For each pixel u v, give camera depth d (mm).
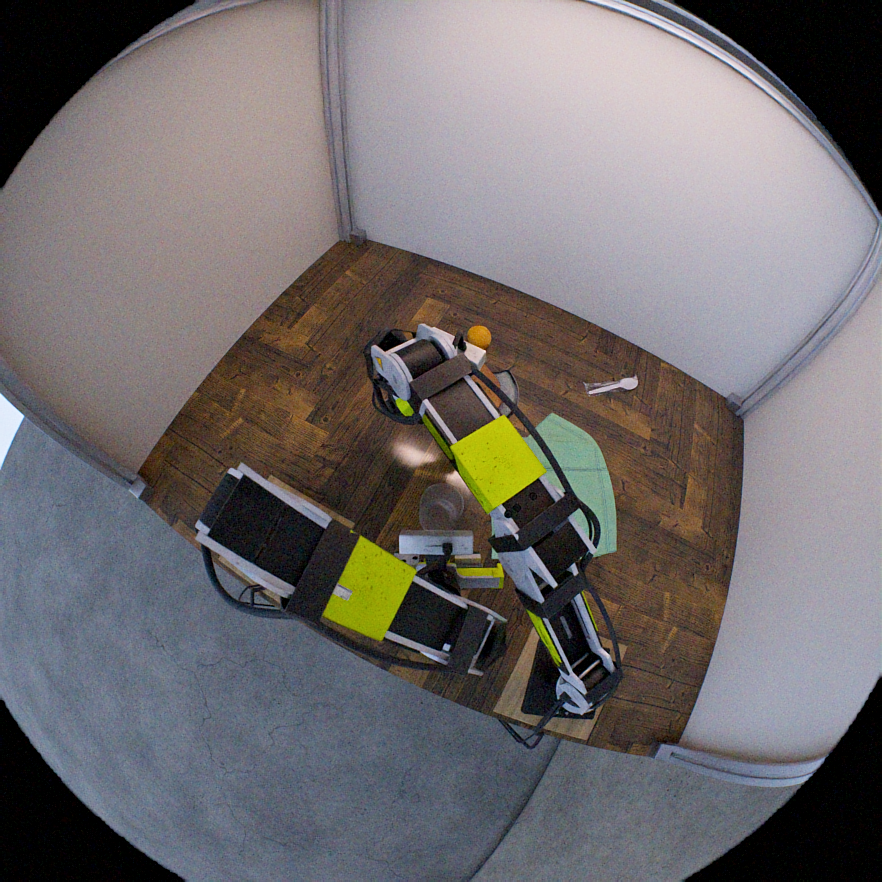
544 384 841
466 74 507
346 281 957
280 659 1171
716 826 222
